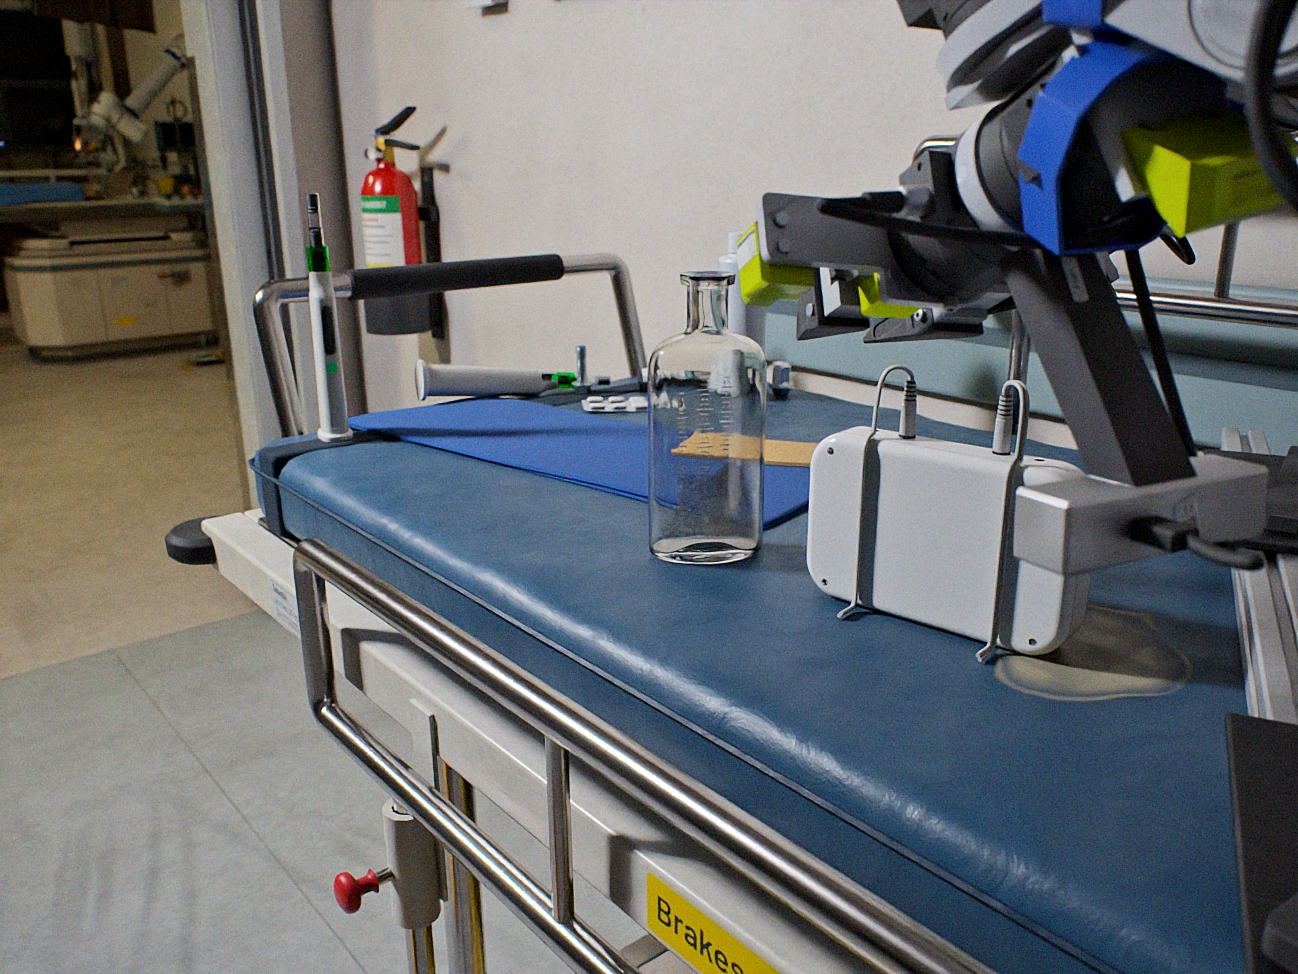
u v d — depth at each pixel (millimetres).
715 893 504
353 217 2361
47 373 5319
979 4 360
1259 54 246
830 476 608
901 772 459
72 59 5725
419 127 2061
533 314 1885
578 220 1729
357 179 2309
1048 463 541
